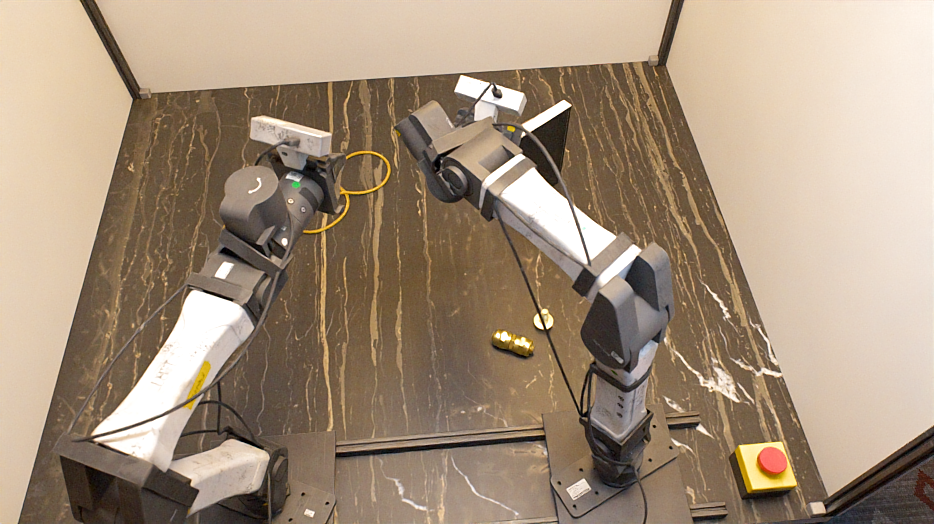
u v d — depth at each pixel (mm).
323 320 1255
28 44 1184
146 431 662
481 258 1329
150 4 1416
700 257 1326
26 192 1146
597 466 1048
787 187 1121
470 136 825
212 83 1594
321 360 1210
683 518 1028
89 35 1405
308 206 839
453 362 1205
